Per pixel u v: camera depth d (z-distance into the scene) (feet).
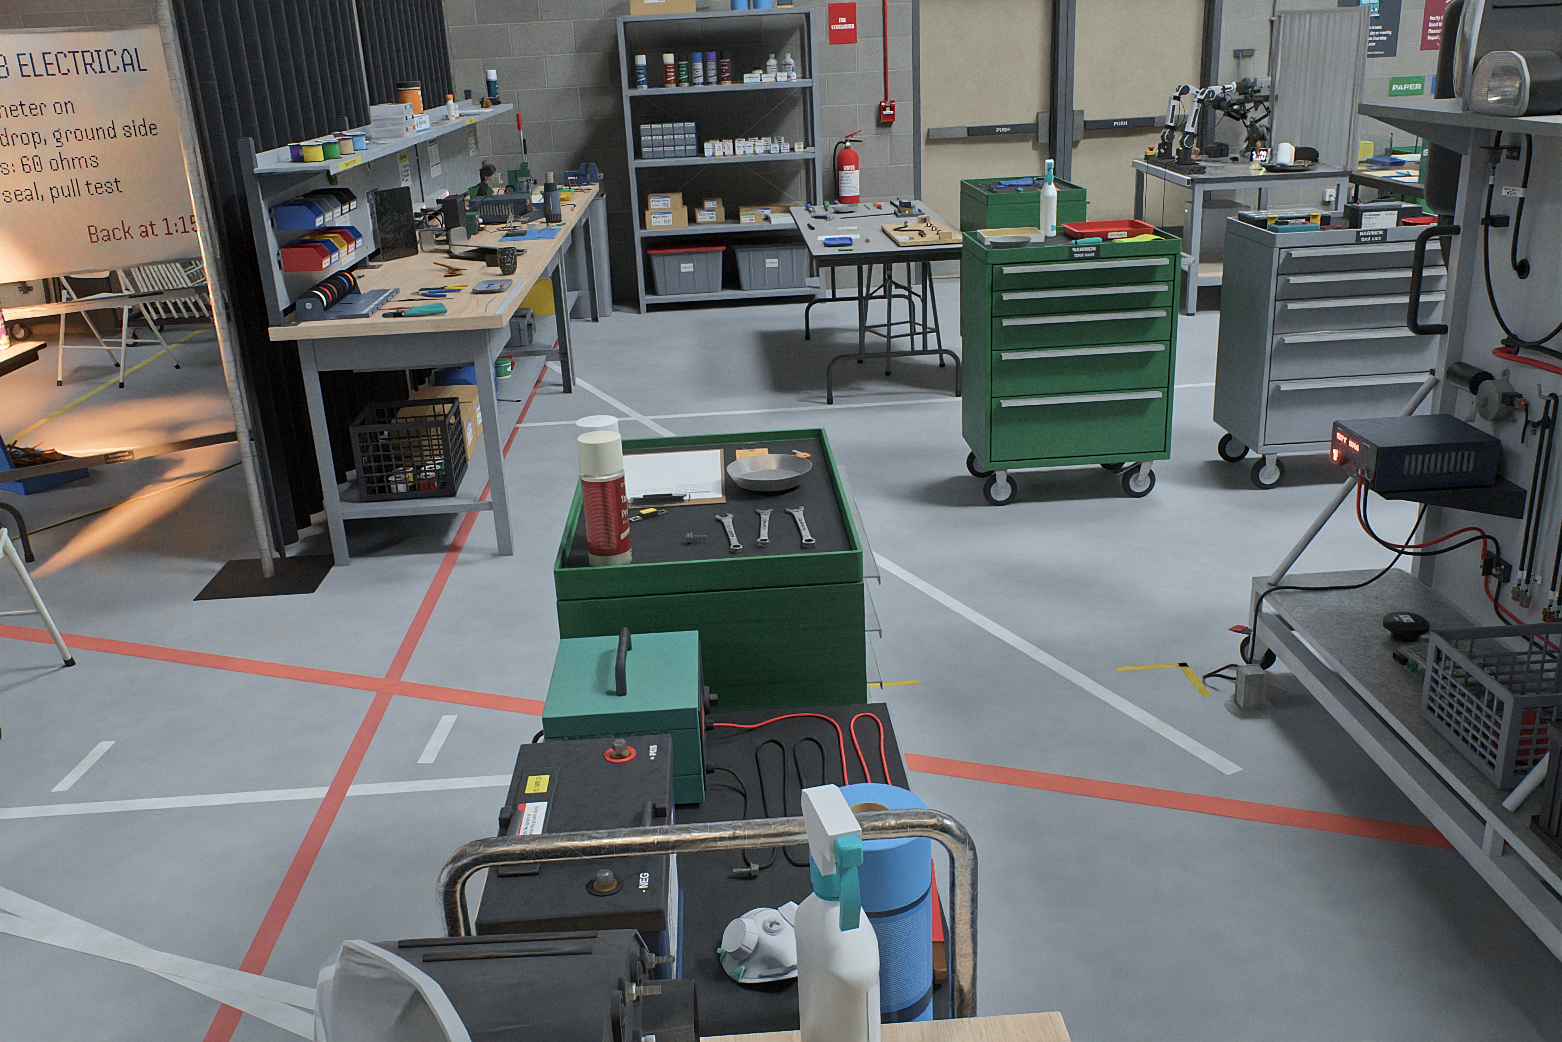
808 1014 3.459
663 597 6.565
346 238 15.726
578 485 7.732
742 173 29.611
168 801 10.700
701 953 4.903
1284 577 11.609
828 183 29.773
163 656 13.330
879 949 4.071
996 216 20.121
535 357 22.348
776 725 6.495
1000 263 15.139
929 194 30.457
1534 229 9.746
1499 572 10.348
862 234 21.548
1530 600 9.940
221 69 14.614
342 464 18.055
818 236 21.562
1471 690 9.441
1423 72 29.577
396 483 15.447
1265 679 11.117
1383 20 29.162
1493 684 8.289
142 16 27.949
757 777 6.048
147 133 17.161
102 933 9.105
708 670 6.711
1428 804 8.867
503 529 15.406
